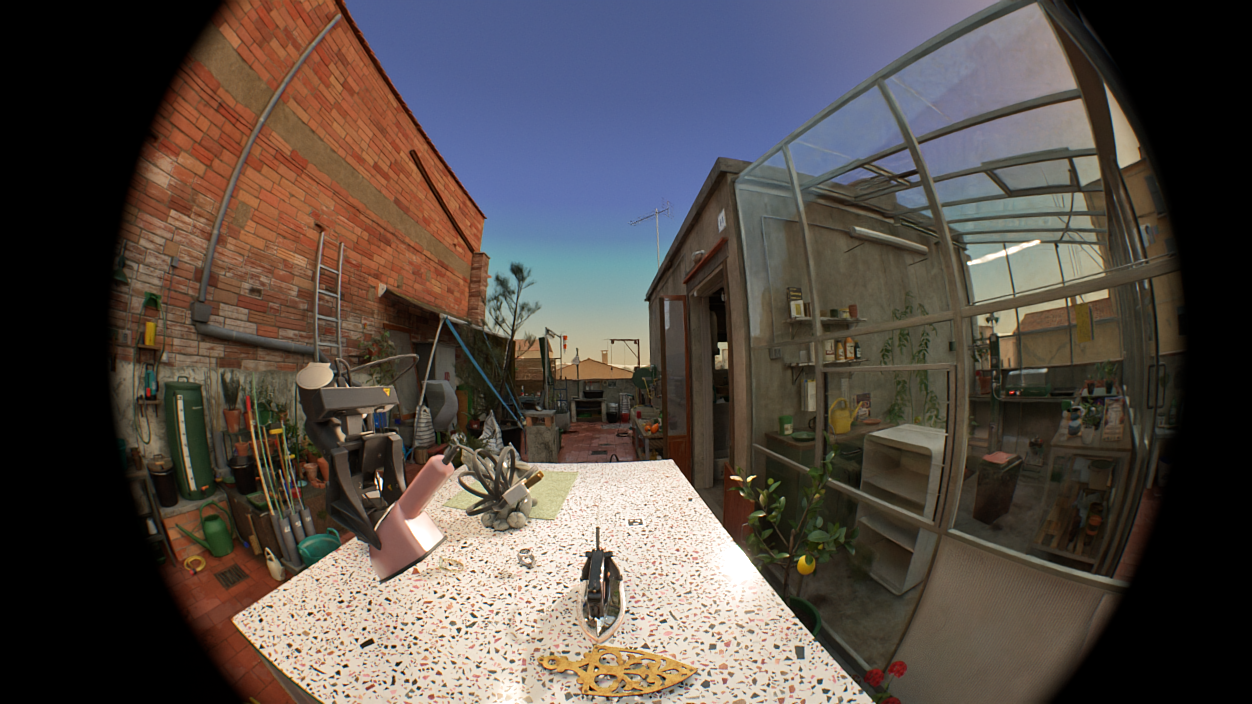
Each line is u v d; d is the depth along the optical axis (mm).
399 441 308
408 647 230
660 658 311
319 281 2130
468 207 6188
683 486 1129
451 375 4891
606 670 283
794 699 193
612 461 4153
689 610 442
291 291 1702
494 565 553
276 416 1153
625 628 396
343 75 1511
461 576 480
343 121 1873
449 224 5373
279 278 1511
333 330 2420
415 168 3790
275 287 1467
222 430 708
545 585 510
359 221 2711
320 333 2191
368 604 281
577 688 249
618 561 627
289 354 1696
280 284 1532
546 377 5980
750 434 1881
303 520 868
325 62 1128
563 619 409
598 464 1441
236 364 974
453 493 931
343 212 2367
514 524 744
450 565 510
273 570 475
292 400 1688
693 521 831
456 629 318
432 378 4328
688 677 268
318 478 1382
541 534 737
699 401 3131
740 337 1988
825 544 706
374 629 230
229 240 781
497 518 742
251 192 912
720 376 6334
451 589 426
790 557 846
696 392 3136
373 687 114
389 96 2539
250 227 1011
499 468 266
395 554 212
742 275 1974
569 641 352
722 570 568
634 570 589
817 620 744
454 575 477
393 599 329
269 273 1365
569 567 590
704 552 654
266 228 1224
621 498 1027
